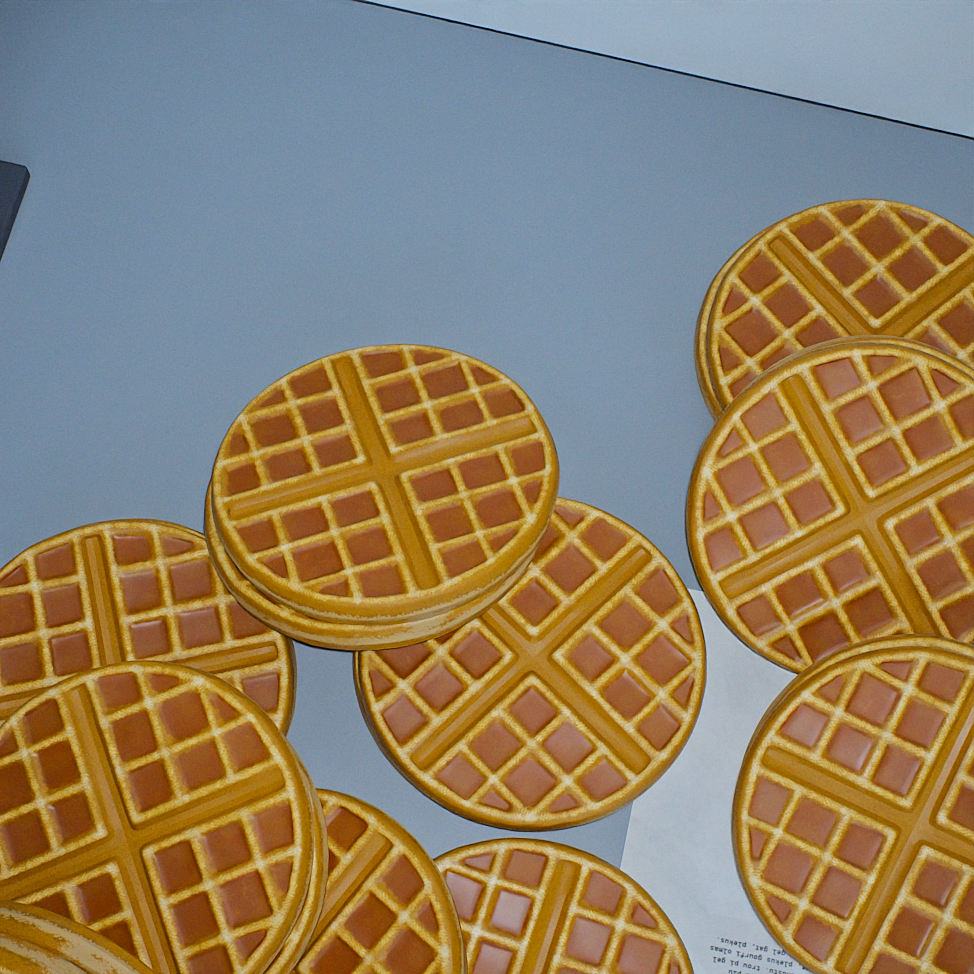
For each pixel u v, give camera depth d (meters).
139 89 1.162
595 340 1.120
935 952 0.984
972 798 0.989
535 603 1.039
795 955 0.986
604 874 0.994
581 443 1.102
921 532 1.023
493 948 0.986
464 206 1.143
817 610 1.026
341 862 0.960
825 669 0.999
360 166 1.149
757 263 1.096
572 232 1.139
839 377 1.012
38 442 1.098
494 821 1.004
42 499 1.089
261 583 0.993
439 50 1.172
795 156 1.155
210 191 1.144
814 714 0.993
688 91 1.166
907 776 0.991
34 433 1.100
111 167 1.147
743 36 1.117
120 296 1.124
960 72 1.098
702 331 1.103
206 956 0.927
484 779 1.009
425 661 1.027
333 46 1.172
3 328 1.117
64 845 0.952
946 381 1.013
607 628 1.034
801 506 1.021
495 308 1.125
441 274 1.130
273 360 1.114
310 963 0.951
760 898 0.987
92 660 1.025
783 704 0.997
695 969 1.020
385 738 1.015
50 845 0.953
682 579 1.080
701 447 1.023
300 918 0.941
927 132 1.160
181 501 1.089
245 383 1.110
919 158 1.156
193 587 1.039
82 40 1.171
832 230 1.102
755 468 1.017
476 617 1.007
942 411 1.014
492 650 1.031
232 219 1.139
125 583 1.038
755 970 1.020
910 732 0.992
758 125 1.160
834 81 1.138
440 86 1.165
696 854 1.037
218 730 0.951
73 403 1.105
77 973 0.866
